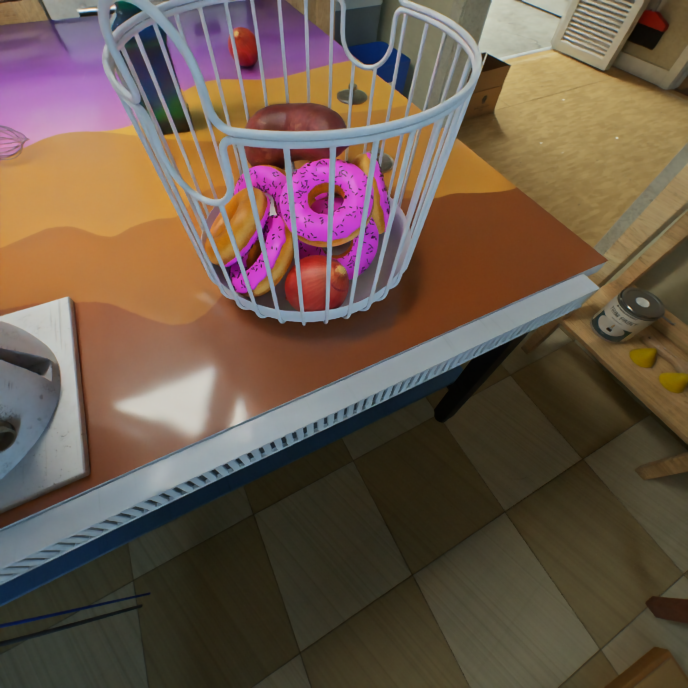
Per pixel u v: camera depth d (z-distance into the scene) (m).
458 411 1.108
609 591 0.863
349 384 0.390
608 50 2.488
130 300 0.443
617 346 0.997
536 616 0.833
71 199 0.550
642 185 1.806
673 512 0.964
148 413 0.363
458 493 0.975
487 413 1.106
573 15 2.600
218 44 0.909
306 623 0.814
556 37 2.734
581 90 2.404
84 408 0.364
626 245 0.812
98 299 0.443
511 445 1.052
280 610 0.826
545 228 0.539
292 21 1.017
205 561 0.875
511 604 0.843
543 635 0.814
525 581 0.869
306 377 0.390
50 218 0.525
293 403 0.376
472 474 1.004
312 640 0.798
